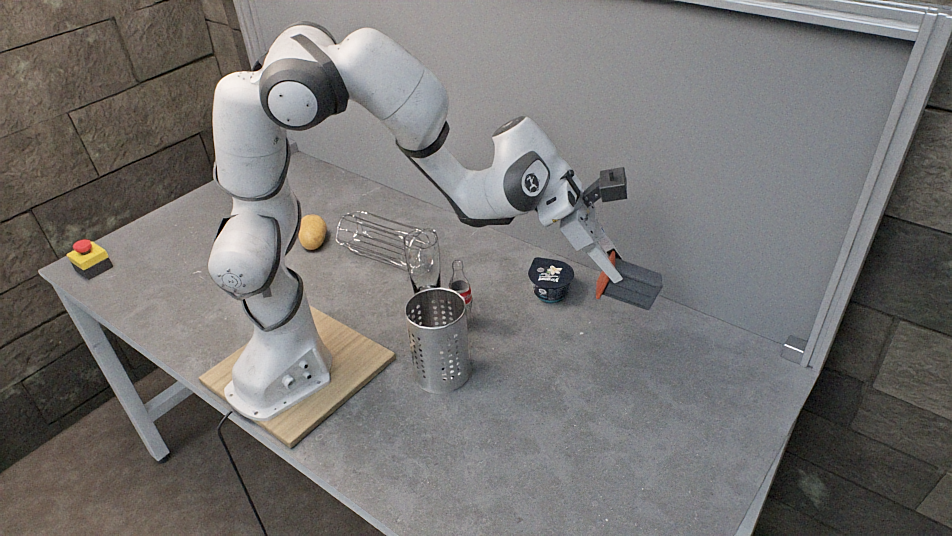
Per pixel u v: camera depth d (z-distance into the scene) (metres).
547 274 1.571
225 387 1.388
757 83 1.189
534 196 1.166
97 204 2.196
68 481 2.225
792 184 1.248
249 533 2.054
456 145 1.739
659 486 1.199
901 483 1.560
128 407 2.074
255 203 1.194
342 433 1.317
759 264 1.381
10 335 2.125
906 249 1.268
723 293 1.475
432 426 1.322
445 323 1.546
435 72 1.647
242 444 2.312
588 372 1.413
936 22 0.960
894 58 1.042
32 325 2.169
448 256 1.739
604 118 1.422
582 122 1.461
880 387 1.455
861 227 1.181
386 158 1.945
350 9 1.710
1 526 2.107
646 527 1.140
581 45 1.362
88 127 2.084
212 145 2.448
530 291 1.620
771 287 1.393
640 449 1.261
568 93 1.443
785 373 1.389
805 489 1.753
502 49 1.488
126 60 2.104
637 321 1.526
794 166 1.228
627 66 1.325
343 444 1.297
